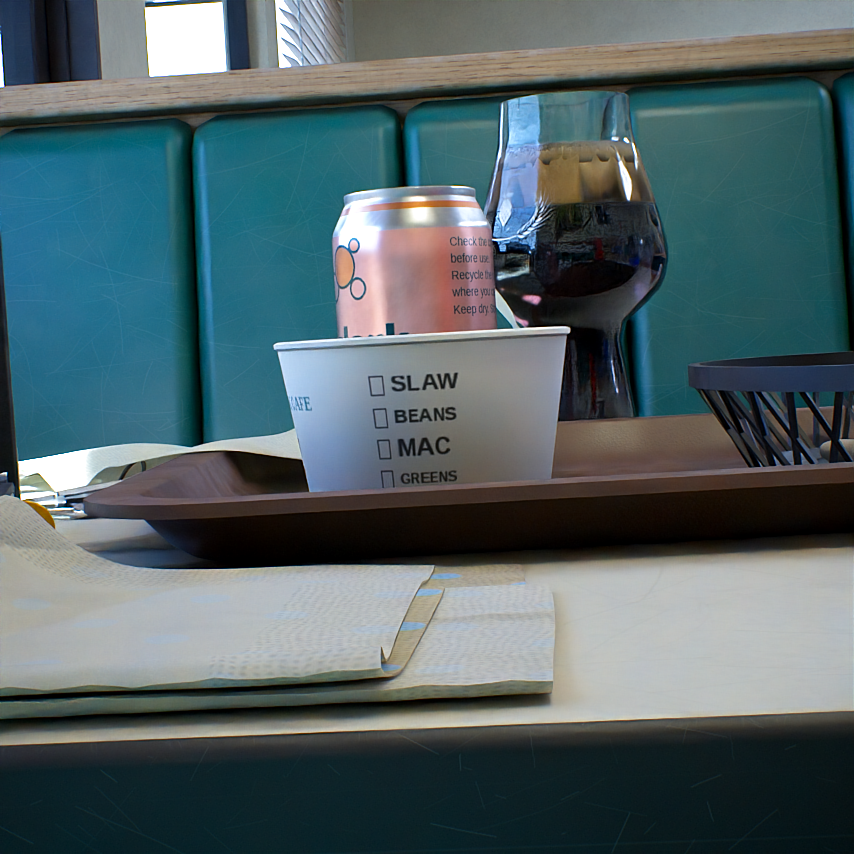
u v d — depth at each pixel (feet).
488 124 4.273
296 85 4.373
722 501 1.426
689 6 21.846
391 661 0.938
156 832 0.818
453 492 1.369
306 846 0.813
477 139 4.271
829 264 4.181
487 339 1.544
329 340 1.557
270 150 4.310
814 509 1.435
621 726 0.806
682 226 4.214
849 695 0.832
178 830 0.817
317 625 1.056
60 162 4.350
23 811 0.822
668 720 0.808
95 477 2.148
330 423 1.584
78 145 4.357
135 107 4.411
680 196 4.220
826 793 0.795
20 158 4.360
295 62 14.824
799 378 1.594
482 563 1.404
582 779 0.802
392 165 4.297
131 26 8.962
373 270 2.014
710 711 0.816
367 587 1.198
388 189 2.020
